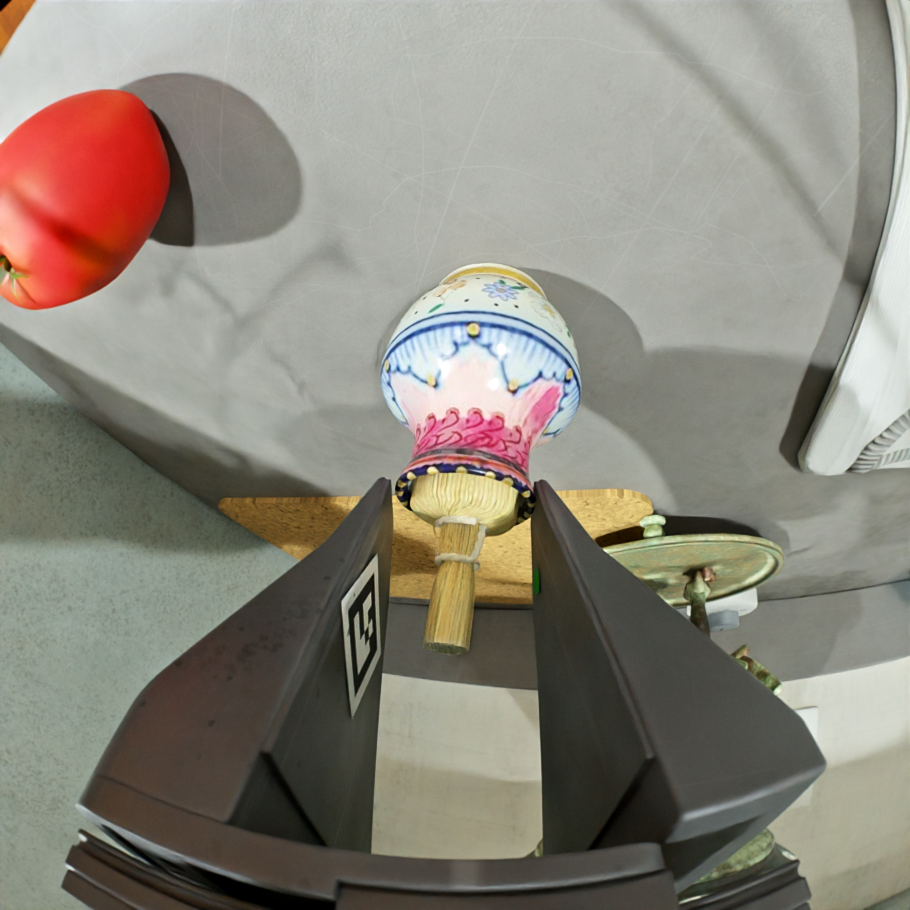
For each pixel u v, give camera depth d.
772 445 0.170
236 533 0.365
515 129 0.083
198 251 0.120
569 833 0.057
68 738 0.176
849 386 0.111
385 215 0.108
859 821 0.221
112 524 0.250
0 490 0.168
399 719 0.482
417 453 0.098
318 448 0.225
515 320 0.095
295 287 0.133
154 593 0.277
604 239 0.106
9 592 0.165
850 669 0.312
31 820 0.117
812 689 0.334
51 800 0.141
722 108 0.066
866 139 0.054
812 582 0.334
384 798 0.433
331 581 0.065
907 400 0.107
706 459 0.188
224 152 0.089
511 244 0.112
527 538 0.285
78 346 0.165
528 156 0.089
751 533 0.251
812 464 0.153
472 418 0.097
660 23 0.052
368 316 0.142
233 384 0.184
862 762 0.260
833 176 0.068
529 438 0.104
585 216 0.101
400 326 0.107
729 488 0.207
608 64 0.064
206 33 0.057
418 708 0.483
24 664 0.163
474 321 0.094
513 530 0.276
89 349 0.167
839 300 0.099
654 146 0.080
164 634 0.279
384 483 0.098
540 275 0.120
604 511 0.237
